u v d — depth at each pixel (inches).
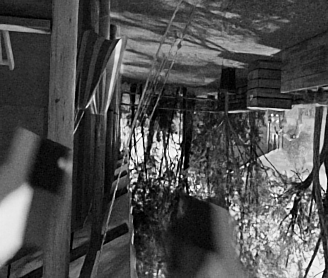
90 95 95.76
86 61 100.07
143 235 678.33
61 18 70.65
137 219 662.77
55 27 70.93
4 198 4.13
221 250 4.88
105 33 179.89
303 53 290.66
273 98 413.02
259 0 206.84
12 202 4.21
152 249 684.76
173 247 5.37
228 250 4.92
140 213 657.82
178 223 5.42
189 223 4.94
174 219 5.51
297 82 299.00
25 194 4.38
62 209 71.83
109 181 286.38
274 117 461.01
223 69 455.95
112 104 285.19
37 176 4.47
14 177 4.34
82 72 95.40
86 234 227.67
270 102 381.84
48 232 4.72
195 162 529.49
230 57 380.65
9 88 185.15
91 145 223.00
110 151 285.78
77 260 185.47
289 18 236.14
